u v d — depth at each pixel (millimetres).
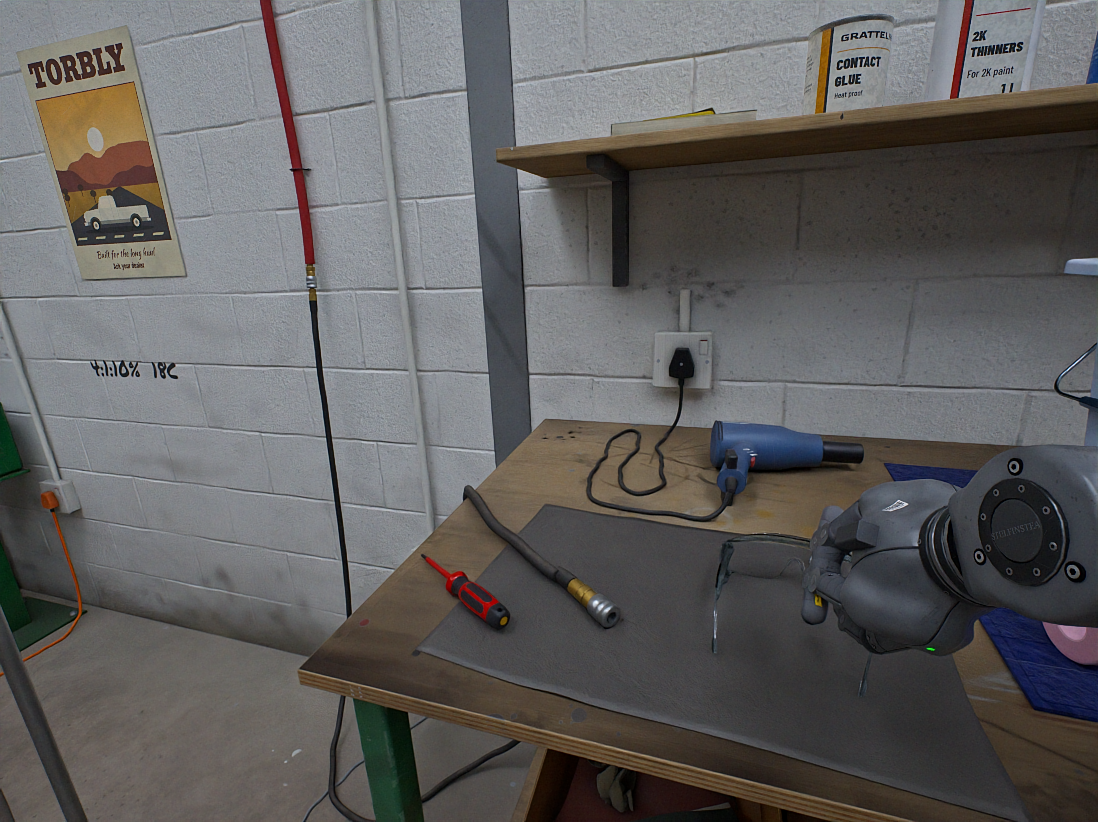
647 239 1071
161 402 1647
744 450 850
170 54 1282
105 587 2048
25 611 1989
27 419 1887
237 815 1285
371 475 1474
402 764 583
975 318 939
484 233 1167
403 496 1459
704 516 754
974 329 944
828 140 804
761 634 535
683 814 945
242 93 1253
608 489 870
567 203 1099
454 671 508
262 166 1294
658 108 996
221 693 1651
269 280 1387
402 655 531
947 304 946
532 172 1000
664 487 868
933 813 366
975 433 992
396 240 1215
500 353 1239
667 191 1034
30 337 1750
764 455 874
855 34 741
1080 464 220
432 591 630
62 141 1460
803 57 908
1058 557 220
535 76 1046
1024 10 700
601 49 997
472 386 1293
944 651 330
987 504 259
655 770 417
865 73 753
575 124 1049
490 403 1291
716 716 446
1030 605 236
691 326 1093
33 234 1605
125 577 1987
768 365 1069
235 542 1735
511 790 1314
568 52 1016
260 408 1528
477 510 820
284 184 1290
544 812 974
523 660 516
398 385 1358
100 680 1725
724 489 790
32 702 666
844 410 1050
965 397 980
